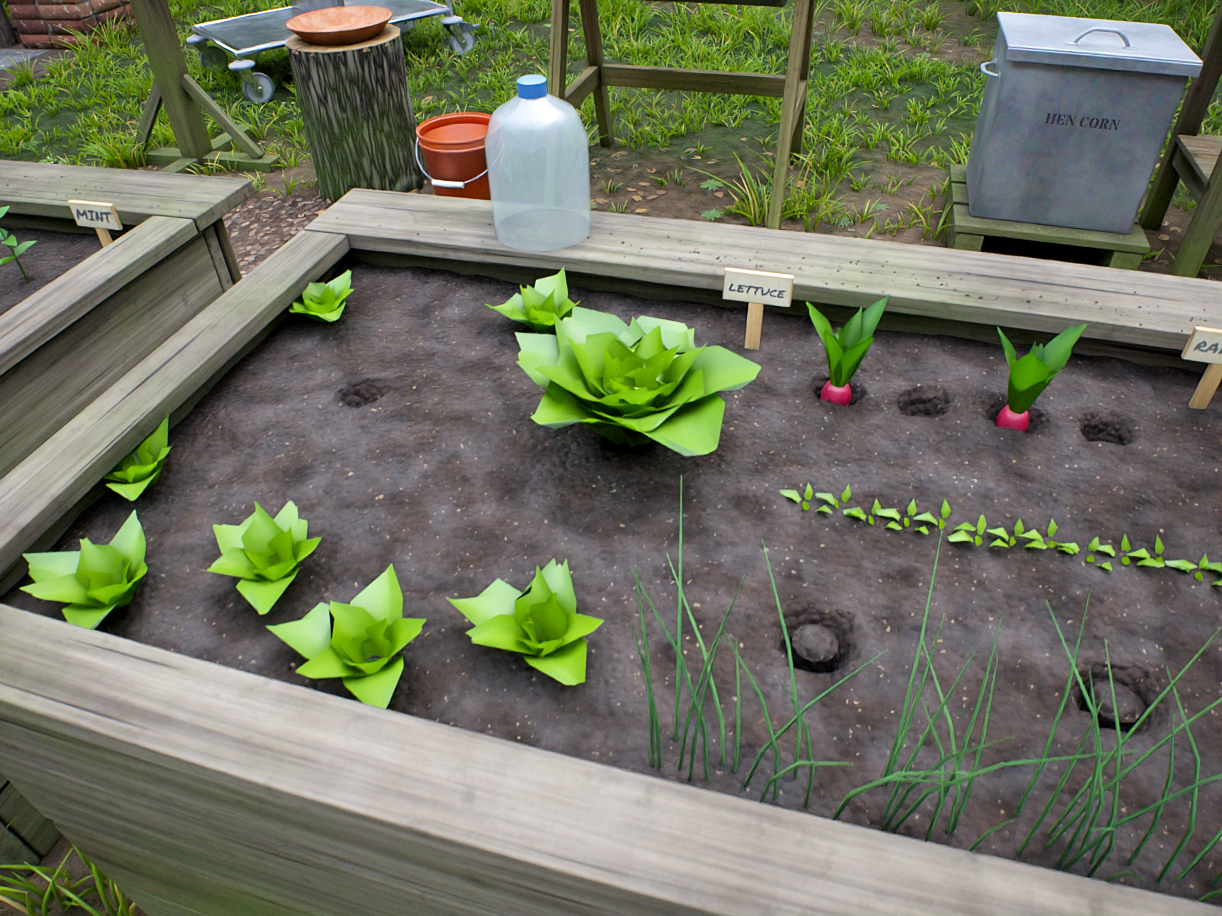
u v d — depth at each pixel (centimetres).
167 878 80.8
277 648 63.7
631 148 289.1
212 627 65.8
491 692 60.9
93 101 346.7
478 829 47.7
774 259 99.0
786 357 93.7
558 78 232.6
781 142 223.4
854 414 85.2
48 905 101.0
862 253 99.8
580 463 81.0
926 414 88.8
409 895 62.3
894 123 304.2
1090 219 208.2
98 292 99.0
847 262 98.2
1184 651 62.2
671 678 61.8
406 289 106.5
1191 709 58.5
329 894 68.1
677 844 46.8
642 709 59.9
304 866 65.1
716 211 248.1
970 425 82.6
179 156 286.4
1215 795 53.5
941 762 43.4
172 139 292.8
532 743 57.8
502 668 62.5
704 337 96.5
